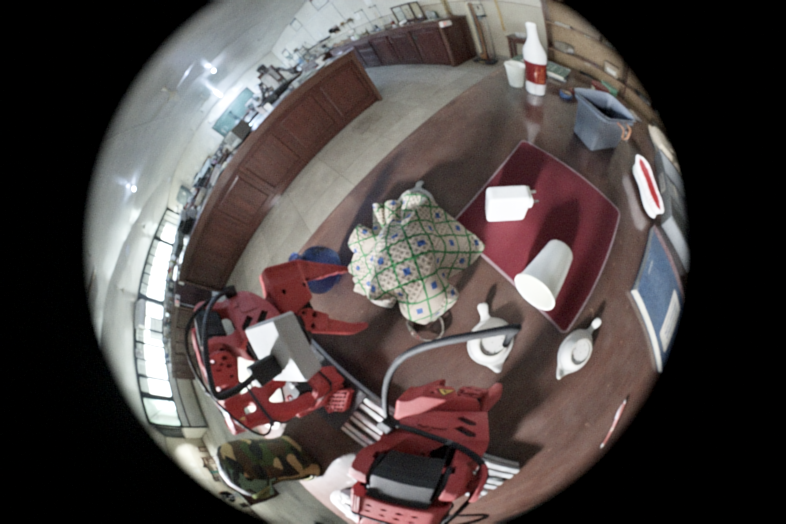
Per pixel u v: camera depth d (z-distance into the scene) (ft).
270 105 5.495
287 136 5.866
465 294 1.018
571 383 0.511
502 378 0.751
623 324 0.419
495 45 4.543
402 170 1.508
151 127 3.113
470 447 0.172
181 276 5.289
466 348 0.909
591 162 0.792
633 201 0.516
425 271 0.846
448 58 5.785
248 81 18.568
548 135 1.030
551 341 0.695
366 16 6.142
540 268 0.693
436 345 0.221
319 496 0.599
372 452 0.175
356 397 0.930
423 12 4.556
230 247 6.856
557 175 0.929
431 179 1.364
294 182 7.285
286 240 6.136
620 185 0.610
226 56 5.756
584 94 0.535
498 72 1.503
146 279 11.629
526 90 1.243
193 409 6.208
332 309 1.350
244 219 6.698
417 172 1.439
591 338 0.543
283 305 0.442
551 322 0.731
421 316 0.894
